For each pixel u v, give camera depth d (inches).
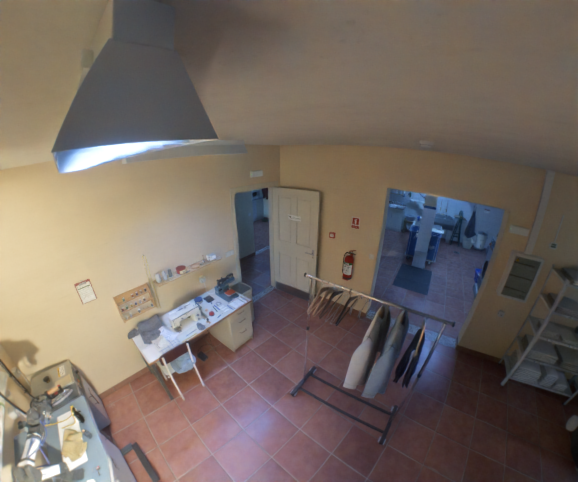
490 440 57.62
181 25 6.91
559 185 59.50
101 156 11.63
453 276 187.93
